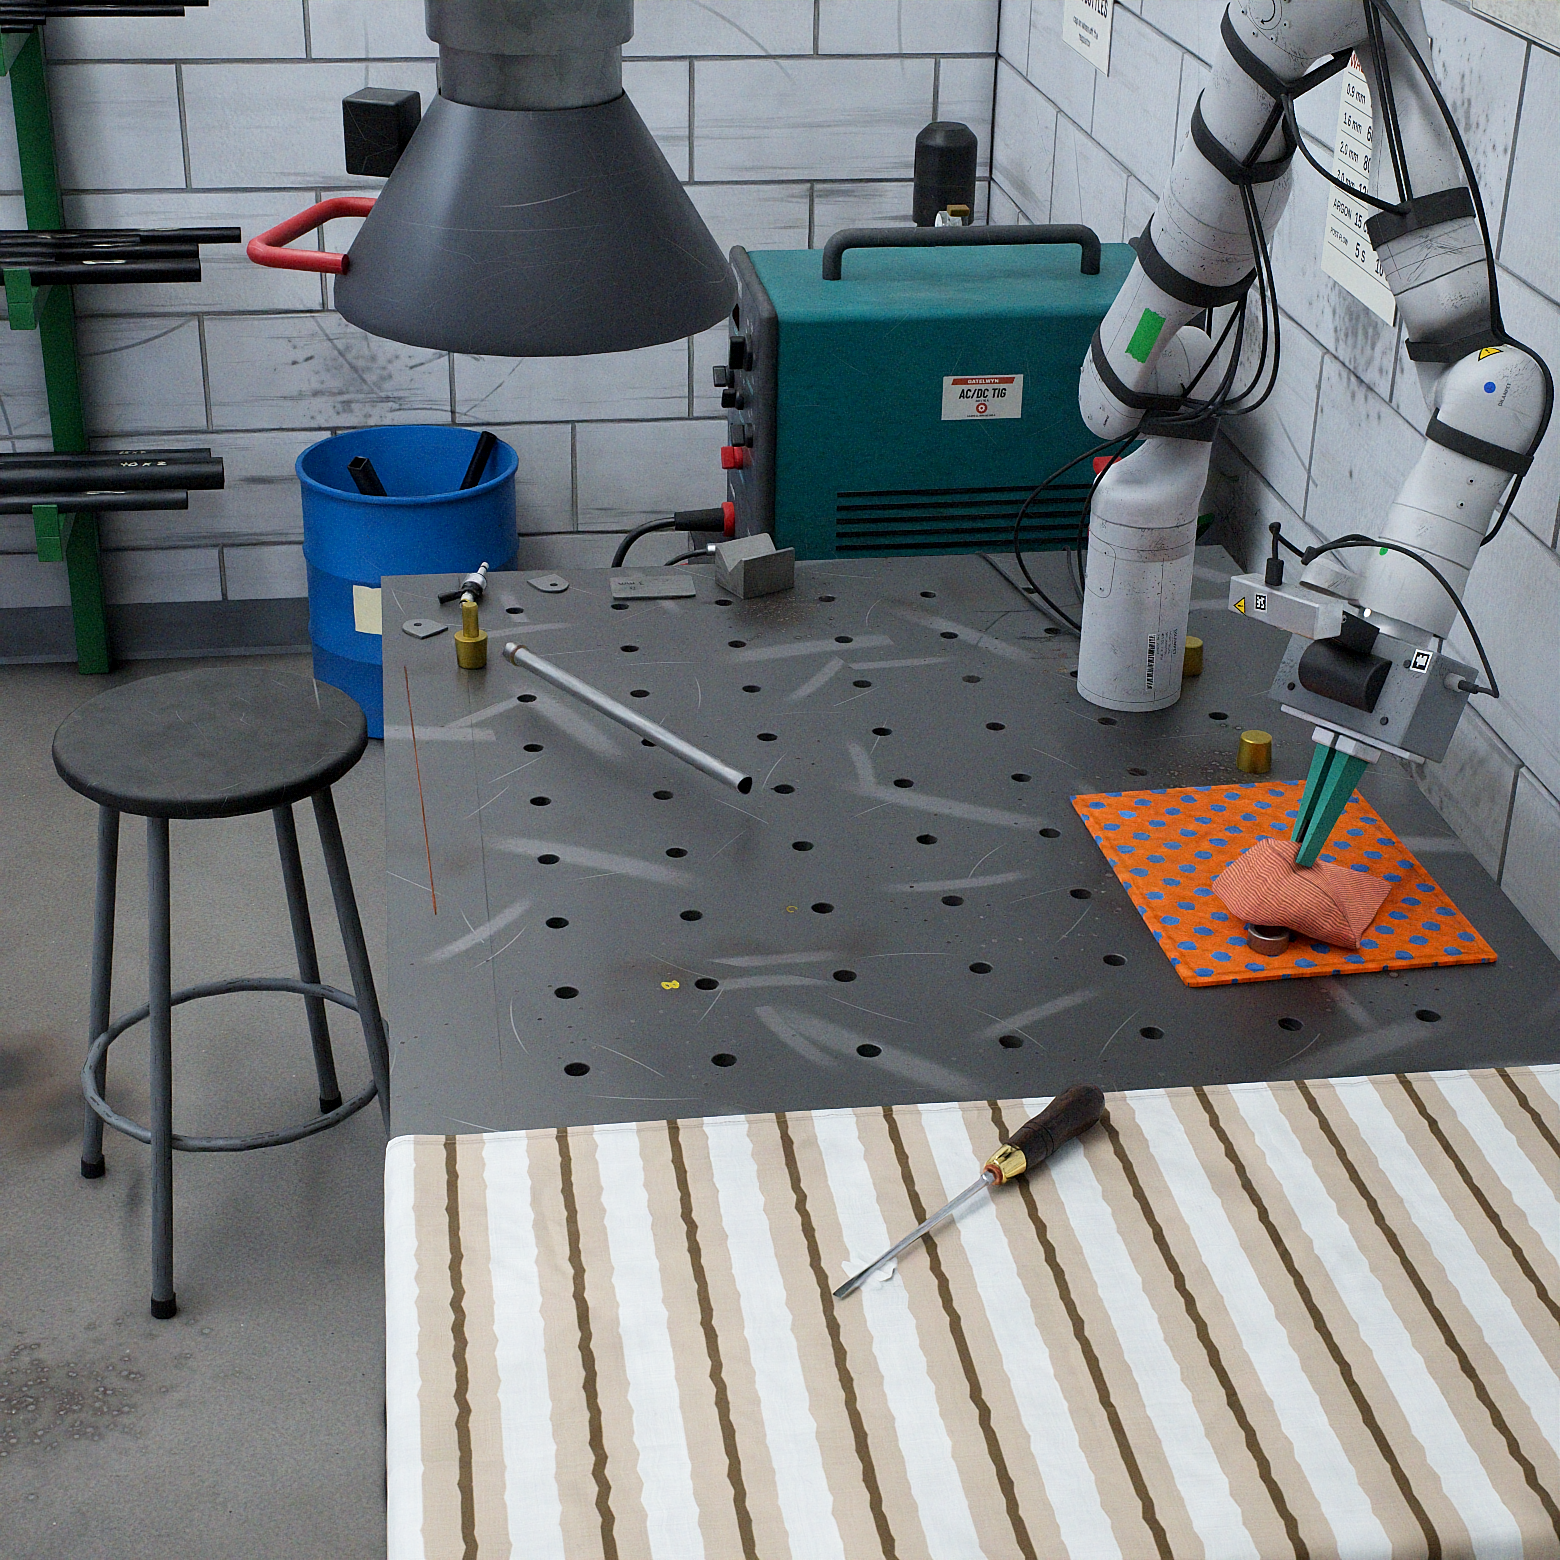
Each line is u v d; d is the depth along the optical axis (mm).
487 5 1578
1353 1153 1665
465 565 4050
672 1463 1392
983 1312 1512
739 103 4159
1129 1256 1563
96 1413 2703
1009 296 2861
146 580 4371
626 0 1617
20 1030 3363
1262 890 1881
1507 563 2332
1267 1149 1667
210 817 2631
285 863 2983
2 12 3759
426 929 1902
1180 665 2272
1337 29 1799
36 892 3690
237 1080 3266
